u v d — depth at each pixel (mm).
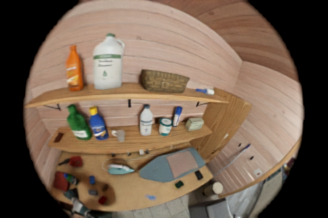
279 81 285
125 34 326
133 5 204
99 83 299
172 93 418
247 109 759
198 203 874
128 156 847
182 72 603
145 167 708
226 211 316
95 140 469
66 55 212
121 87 384
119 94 300
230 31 323
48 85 209
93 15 147
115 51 261
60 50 160
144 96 344
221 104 731
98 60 243
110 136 546
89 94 257
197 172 756
